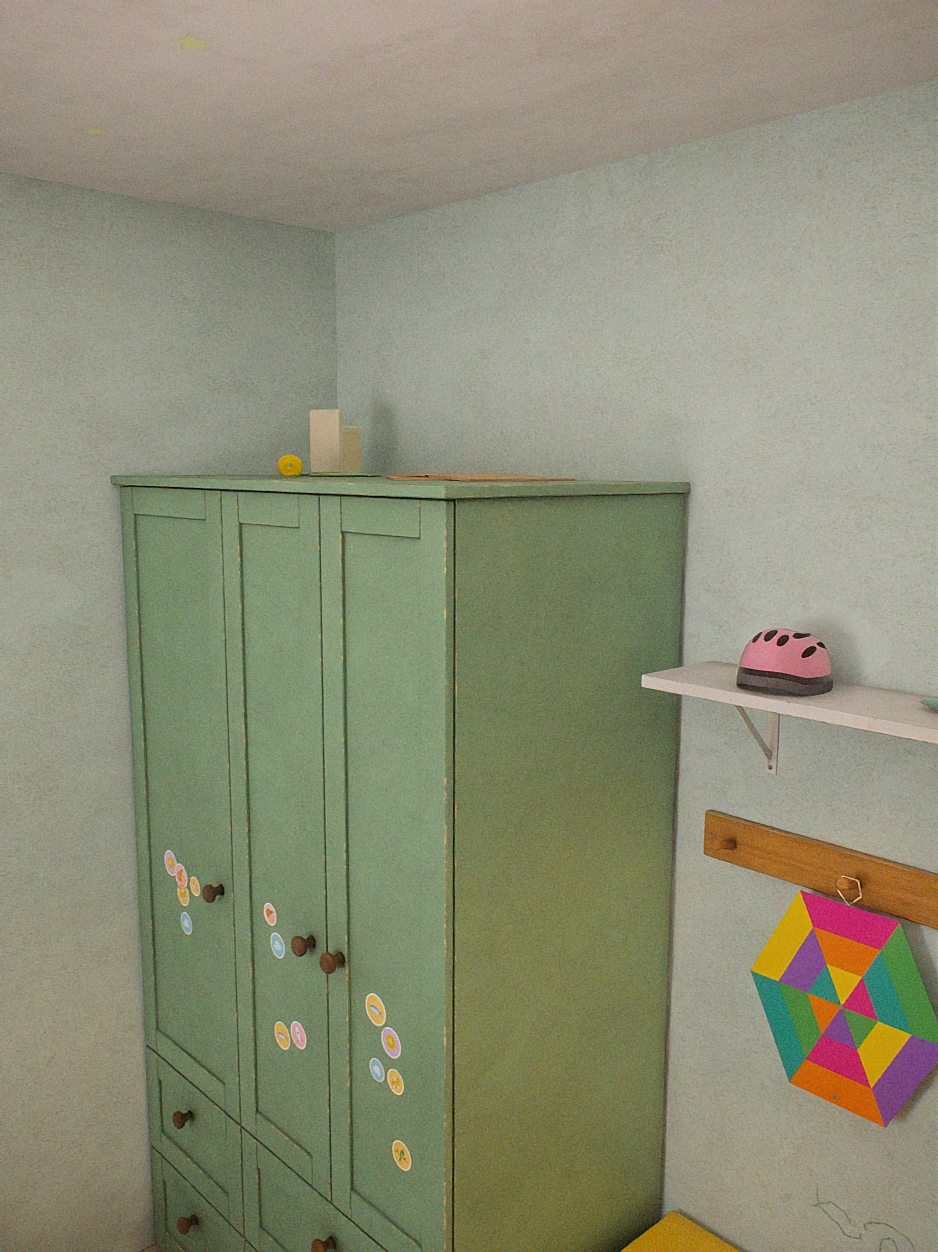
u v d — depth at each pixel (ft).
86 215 6.789
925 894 5.138
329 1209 6.081
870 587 5.244
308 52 4.508
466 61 4.599
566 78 4.795
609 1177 6.204
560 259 6.475
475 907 5.168
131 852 7.521
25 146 5.885
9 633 6.768
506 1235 5.623
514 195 6.696
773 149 5.382
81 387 6.896
